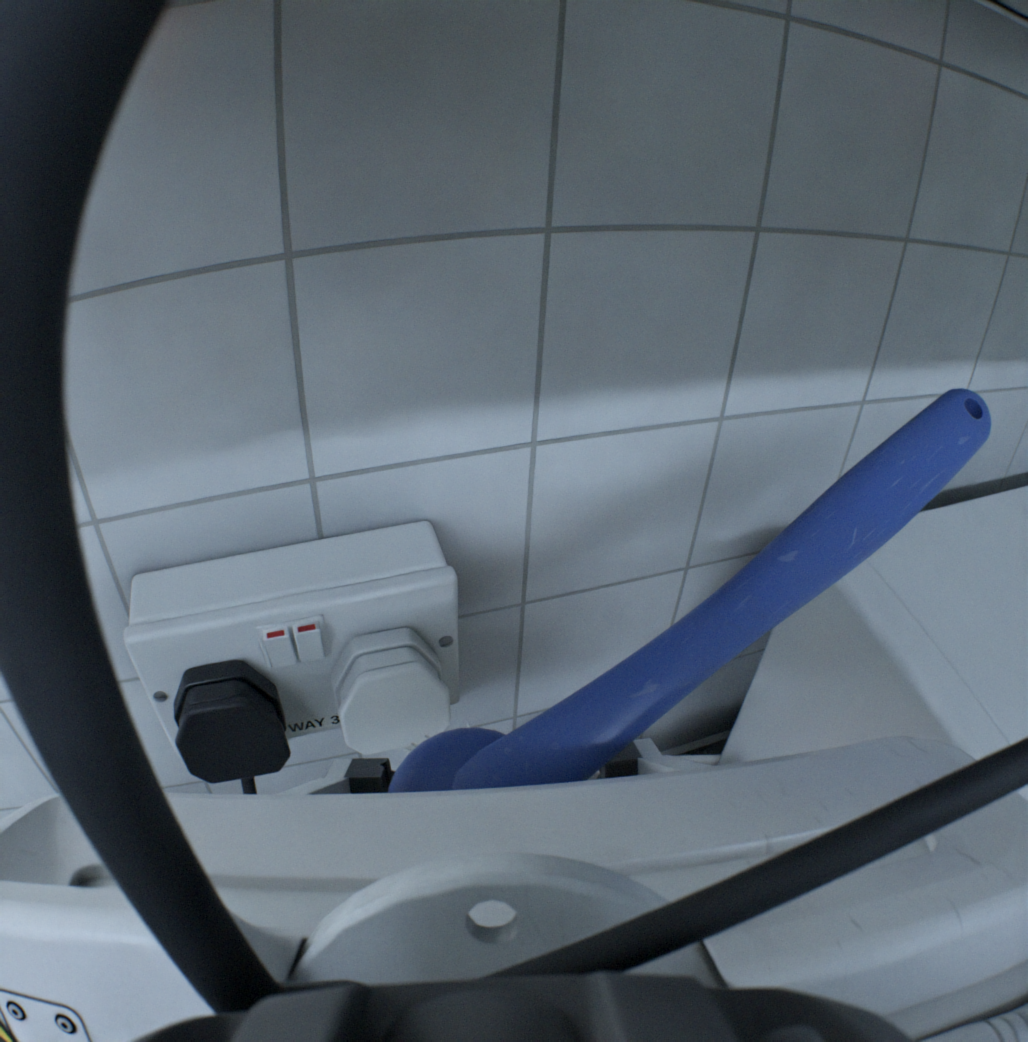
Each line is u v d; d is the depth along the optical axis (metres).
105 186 0.212
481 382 0.317
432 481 0.342
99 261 0.228
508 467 0.351
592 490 0.377
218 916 0.051
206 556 0.325
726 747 0.465
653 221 0.292
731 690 0.550
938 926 0.081
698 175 0.283
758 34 0.246
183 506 0.305
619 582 0.427
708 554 0.438
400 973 0.085
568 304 0.306
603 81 0.246
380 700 0.315
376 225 0.259
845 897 0.091
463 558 0.378
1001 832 0.098
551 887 0.084
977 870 0.089
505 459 0.347
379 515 0.344
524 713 0.479
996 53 0.270
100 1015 0.075
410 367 0.302
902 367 0.393
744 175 0.289
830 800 0.124
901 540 0.359
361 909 0.084
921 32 0.257
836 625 0.341
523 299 0.298
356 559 0.328
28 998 0.074
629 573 0.425
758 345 0.351
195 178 0.223
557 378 0.328
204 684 0.297
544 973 0.060
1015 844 0.093
